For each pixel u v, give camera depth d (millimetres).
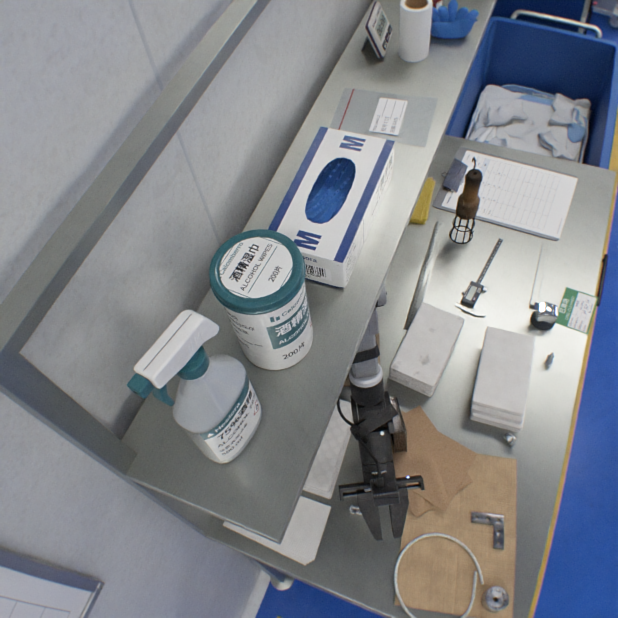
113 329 695
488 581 1019
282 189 925
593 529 1820
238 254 651
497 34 2217
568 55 2165
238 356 774
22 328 471
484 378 1156
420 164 925
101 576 841
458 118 1992
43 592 685
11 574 615
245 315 634
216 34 647
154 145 569
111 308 679
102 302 660
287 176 939
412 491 1105
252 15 676
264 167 974
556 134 2192
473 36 1082
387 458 990
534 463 1122
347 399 1225
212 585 1383
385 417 988
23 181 503
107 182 541
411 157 935
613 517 1831
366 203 805
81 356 652
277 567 1067
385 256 838
